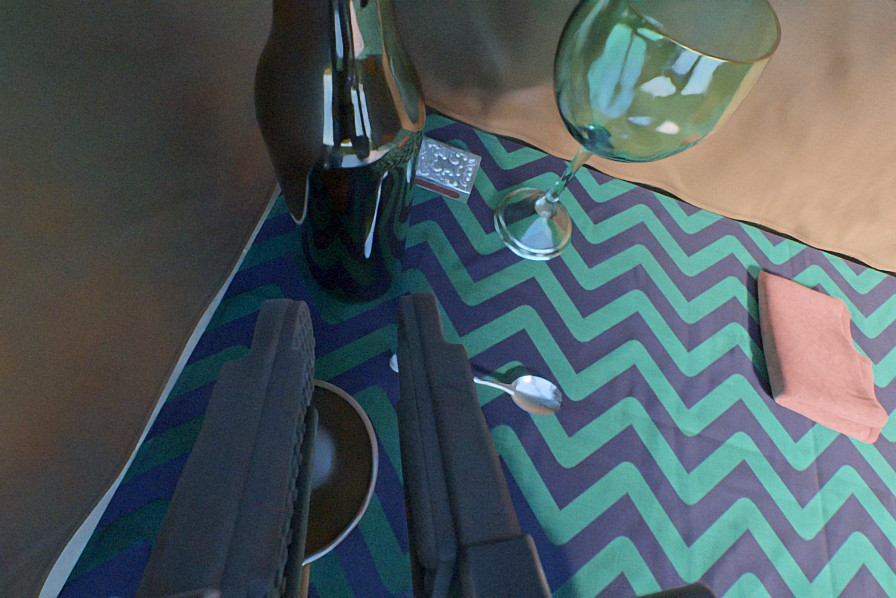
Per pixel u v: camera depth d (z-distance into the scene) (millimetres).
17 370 152
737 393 334
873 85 270
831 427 333
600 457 292
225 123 231
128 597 216
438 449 71
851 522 310
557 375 310
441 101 382
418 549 59
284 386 80
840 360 346
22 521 179
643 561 271
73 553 835
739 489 303
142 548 224
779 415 334
